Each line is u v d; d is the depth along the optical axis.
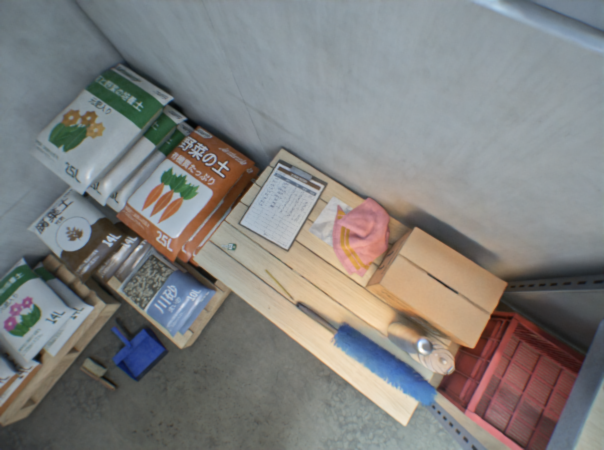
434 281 0.684
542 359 0.954
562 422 0.464
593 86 0.330
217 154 1.290
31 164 1.388
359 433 1.491
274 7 0.531
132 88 1.261
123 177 1.338
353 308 0.907
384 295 0.808
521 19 0.320
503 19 0.329
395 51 0.452
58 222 1.432
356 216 0.972
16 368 1.452
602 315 0.729
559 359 0.884
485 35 0.354
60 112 1.367
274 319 0.909
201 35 0.783
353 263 0.940
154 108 1.275
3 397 1.438
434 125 0.534
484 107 0.439
